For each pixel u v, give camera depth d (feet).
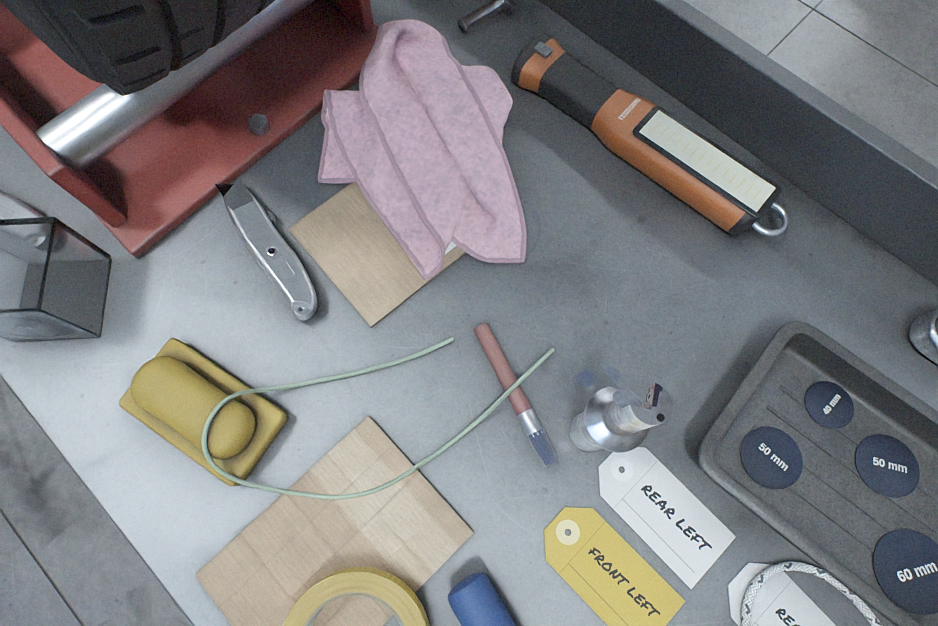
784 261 1.620
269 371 1.530
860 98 5.257
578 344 1.547
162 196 1.659
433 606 1.345
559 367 1.527
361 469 1.432
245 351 1.548
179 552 1.387
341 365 1.534
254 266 1.628
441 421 1.484
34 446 4.308
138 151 1.709
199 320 1.577
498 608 1.259
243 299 1.596
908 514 1.393
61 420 1.492
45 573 4.036
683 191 1.619
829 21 5.548
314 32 1.848
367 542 1.377
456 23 1.905
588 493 1.424
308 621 1.249
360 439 1.456
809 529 1.383
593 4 1.768
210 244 1.651
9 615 3.944
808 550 1.287
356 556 1.368
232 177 1.698
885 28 5.514
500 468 1.445
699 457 1.358
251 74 1.796
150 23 0.875
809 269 1.611
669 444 1.460
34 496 4.193
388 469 1.432
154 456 1.461
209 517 1.413
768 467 1.417
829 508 1.398
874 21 5.542
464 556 1.380
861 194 1.556
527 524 1.402
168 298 1.599
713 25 1.562
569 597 1.349
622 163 1.726
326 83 1.782
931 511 1.395
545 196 1.692
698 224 1.659
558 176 1.714
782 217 1.587
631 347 1.543
